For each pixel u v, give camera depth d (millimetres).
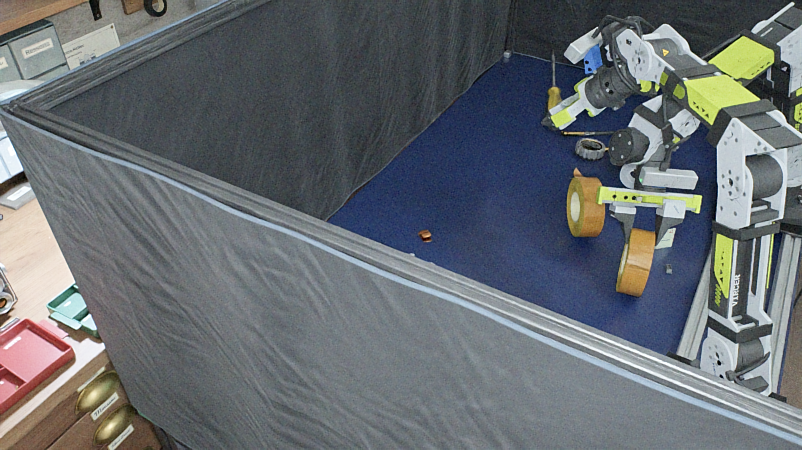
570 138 1696
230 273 627
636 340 1161
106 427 1223
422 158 1626
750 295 911
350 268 519
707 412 407
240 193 579
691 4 1748
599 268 1308
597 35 1064
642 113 1130
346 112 1370
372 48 1361
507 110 1813
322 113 1279
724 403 404
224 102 1025
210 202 575
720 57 1129
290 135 1208
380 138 1525
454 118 1780
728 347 897
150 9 1671
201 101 981
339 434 705
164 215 640
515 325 455
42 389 1066
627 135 1127
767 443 397
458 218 1437
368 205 1476
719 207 865
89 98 809
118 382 1199
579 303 1233
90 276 825
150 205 643
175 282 714
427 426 598
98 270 798
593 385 445
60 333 1129
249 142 1117
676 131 1105
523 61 2057
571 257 1335
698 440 425
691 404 409
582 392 455
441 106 1795
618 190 1185
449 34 1680
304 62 1176
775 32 1101
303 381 680
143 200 644
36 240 1361
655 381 430
